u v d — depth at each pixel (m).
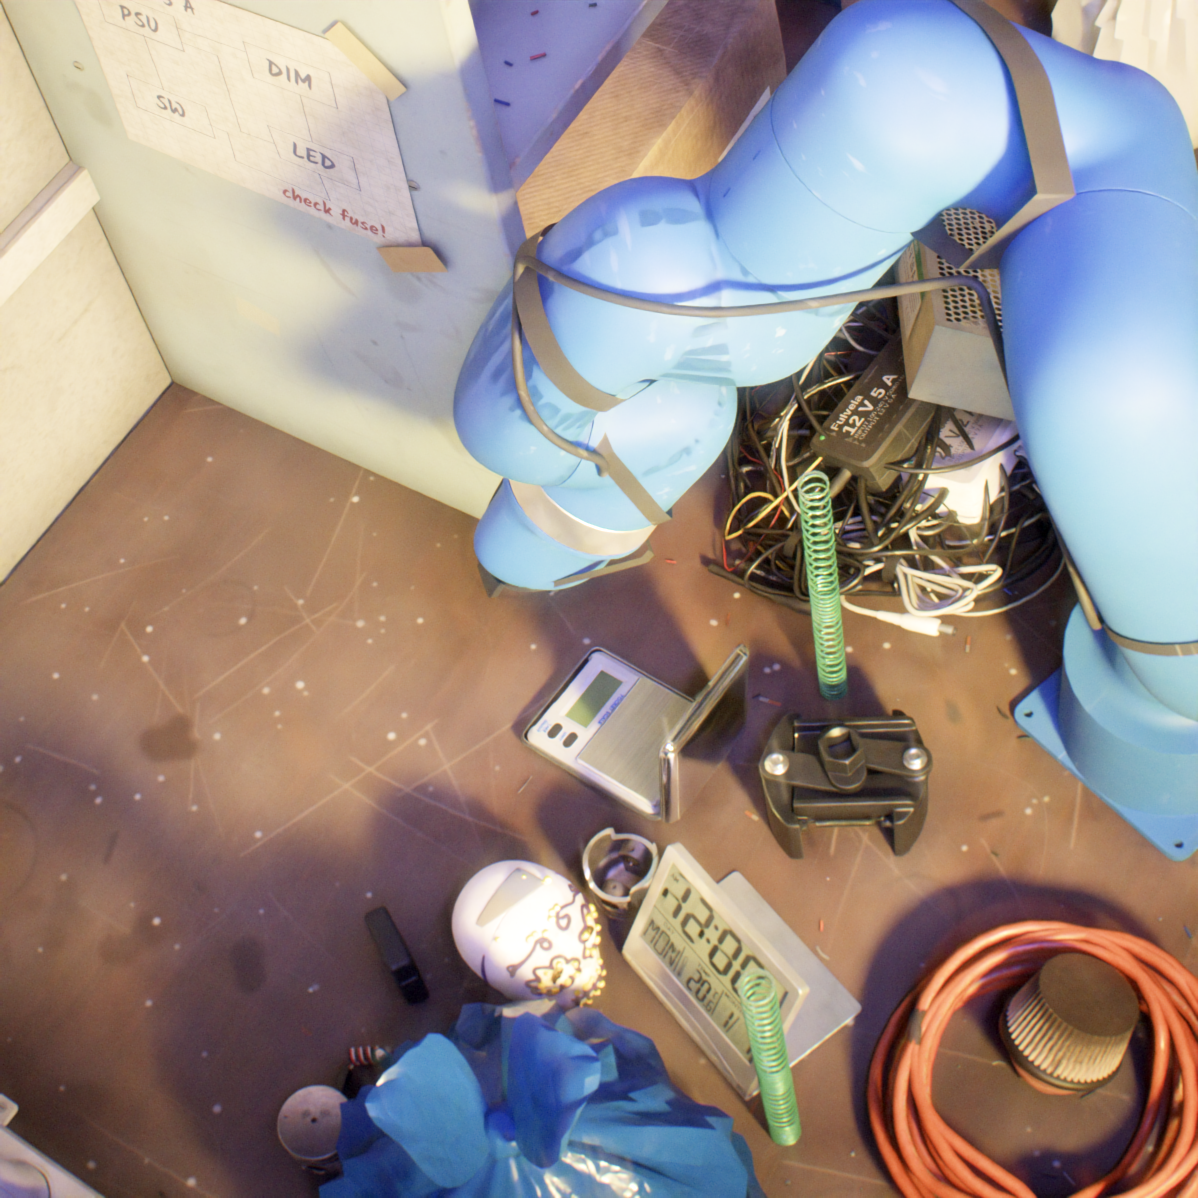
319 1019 1.032
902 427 1.151
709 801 1.086
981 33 0.735
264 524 1.274
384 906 1.074
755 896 1.038
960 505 1.142
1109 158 0.726
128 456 1.332
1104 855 1.018
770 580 1.168
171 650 1.218
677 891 0.984
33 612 1.255
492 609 1.200
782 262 0.776
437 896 1.073
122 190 1.209
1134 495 0.696
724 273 0.793
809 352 0.825
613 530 0.914
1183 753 0.971
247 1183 0.971
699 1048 0.986
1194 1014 0.918
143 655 1.218
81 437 1.311
